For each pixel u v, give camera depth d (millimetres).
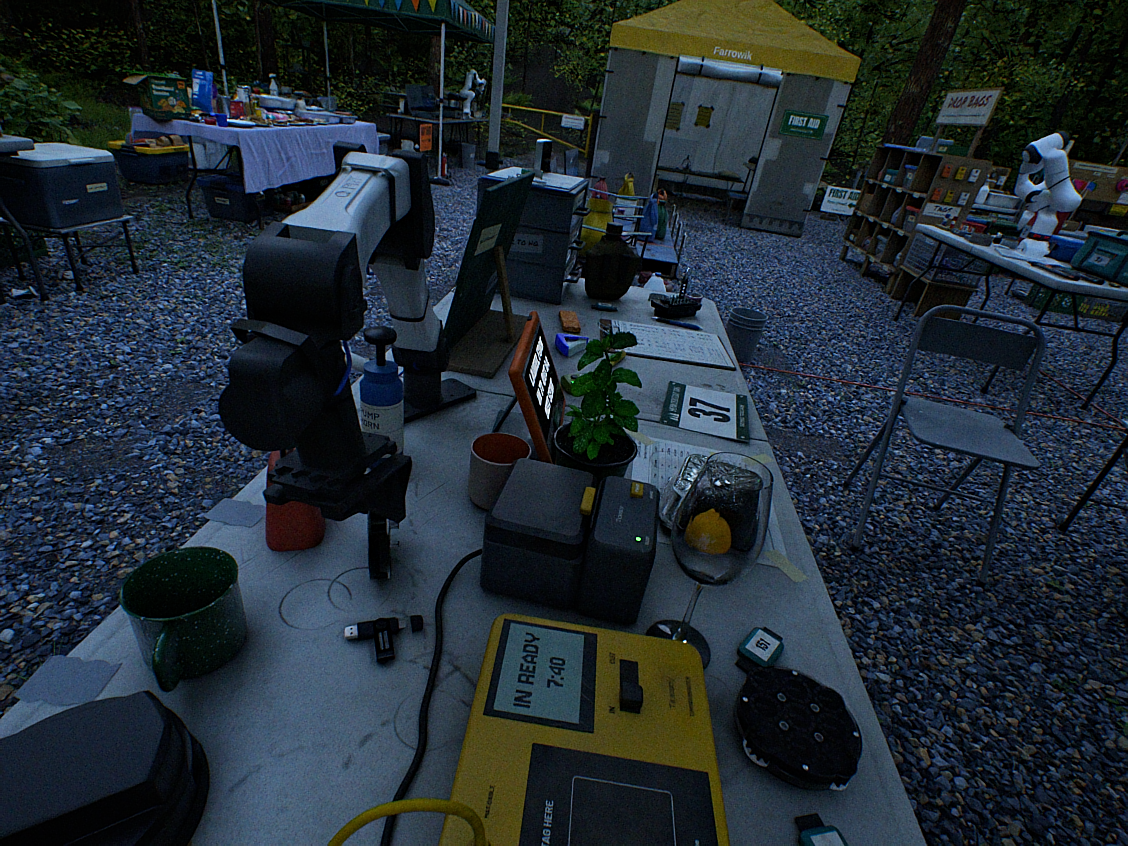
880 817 480
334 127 5348
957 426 1927
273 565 633
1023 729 1471
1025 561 2102
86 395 2251
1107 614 1893
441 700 520
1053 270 3200
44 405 2156
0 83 9995
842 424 2919
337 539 681
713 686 571
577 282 1790
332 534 687
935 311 1990
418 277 722
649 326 1491
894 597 1832
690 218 8301
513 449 792
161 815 379
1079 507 2247
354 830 301
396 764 467
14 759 371
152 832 372
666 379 1223
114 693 487
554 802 384
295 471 496
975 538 2184
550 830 369
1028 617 1831
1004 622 1801
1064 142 3324
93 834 365
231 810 423
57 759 374
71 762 374
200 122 4117
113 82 12426
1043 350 1927
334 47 19706
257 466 1997
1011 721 1478
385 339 717
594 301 1640
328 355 465
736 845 447
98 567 1537
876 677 1549
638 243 5474
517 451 790
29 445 1937
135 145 5492
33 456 1893
